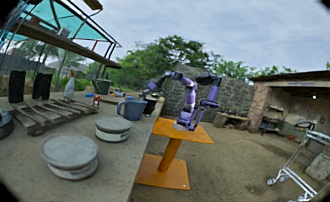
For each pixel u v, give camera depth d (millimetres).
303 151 1543
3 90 921
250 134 3003
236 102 3578
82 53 568
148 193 585
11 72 135
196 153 1461
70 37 2370
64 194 51
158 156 1205
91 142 154
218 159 1338
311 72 1170
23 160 55
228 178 885
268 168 1029
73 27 1497
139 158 213
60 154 94
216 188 718
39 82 301
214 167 1121
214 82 423
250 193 567
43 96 340
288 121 3345
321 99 1826
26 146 88
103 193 88
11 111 112
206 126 3177
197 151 1533
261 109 3029
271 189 542
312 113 2186
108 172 140
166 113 3578
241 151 1673
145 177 781
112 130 231
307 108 2487
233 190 662
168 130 766
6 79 906
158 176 832
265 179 770
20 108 149
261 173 925
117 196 91
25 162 55
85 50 492
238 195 571
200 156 1385
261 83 3279
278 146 2016
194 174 950
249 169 1059
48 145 96
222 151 1622
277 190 486
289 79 2057
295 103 3183
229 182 806
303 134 2330
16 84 173
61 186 63
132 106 434
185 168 1036
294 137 2716
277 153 1580
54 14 448
